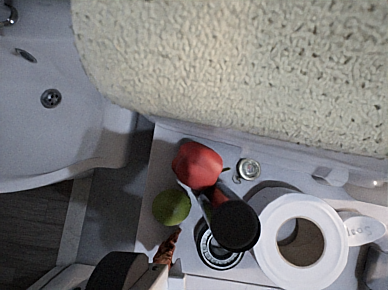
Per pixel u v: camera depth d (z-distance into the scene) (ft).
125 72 0.186
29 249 3.504
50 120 1.349
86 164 0.932
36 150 1.225
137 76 0.189
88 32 0.172
